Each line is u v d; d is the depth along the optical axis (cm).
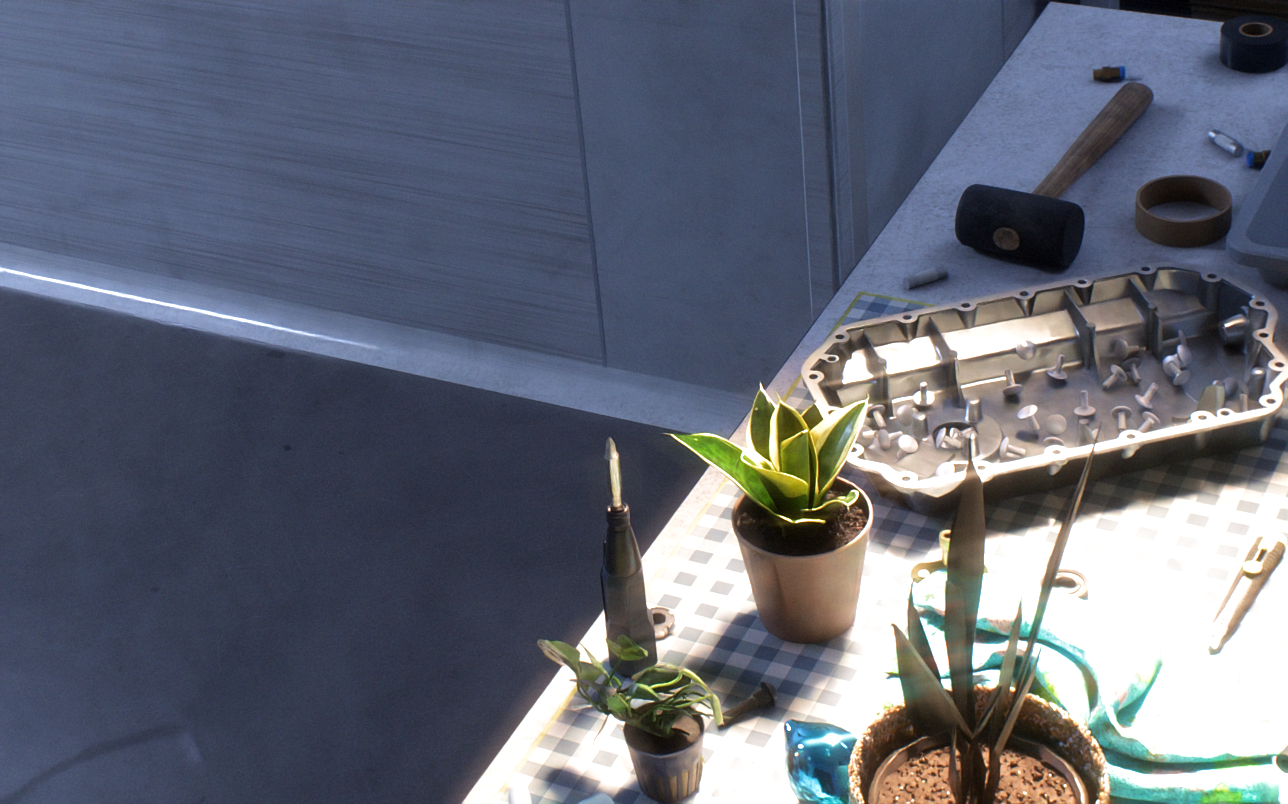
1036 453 197.2
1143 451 192.1
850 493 176.4
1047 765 151.1
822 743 164.3
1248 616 179.1
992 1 354.5
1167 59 250.1
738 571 189.8
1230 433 192.9
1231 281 206.7
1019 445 198.3
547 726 177.7
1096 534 188.7
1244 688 170.4
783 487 176.7
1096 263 220.3
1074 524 190.0
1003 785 149.6
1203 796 162.6
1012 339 207.0
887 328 207.5
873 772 153.1
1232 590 180.2
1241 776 163.1
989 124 243.2
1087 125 240.8
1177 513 189.7
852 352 207.1
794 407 207.0
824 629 180.9
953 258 223.6
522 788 161.8
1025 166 235.7
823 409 198.0
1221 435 192.8
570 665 169.5
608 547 176.6
